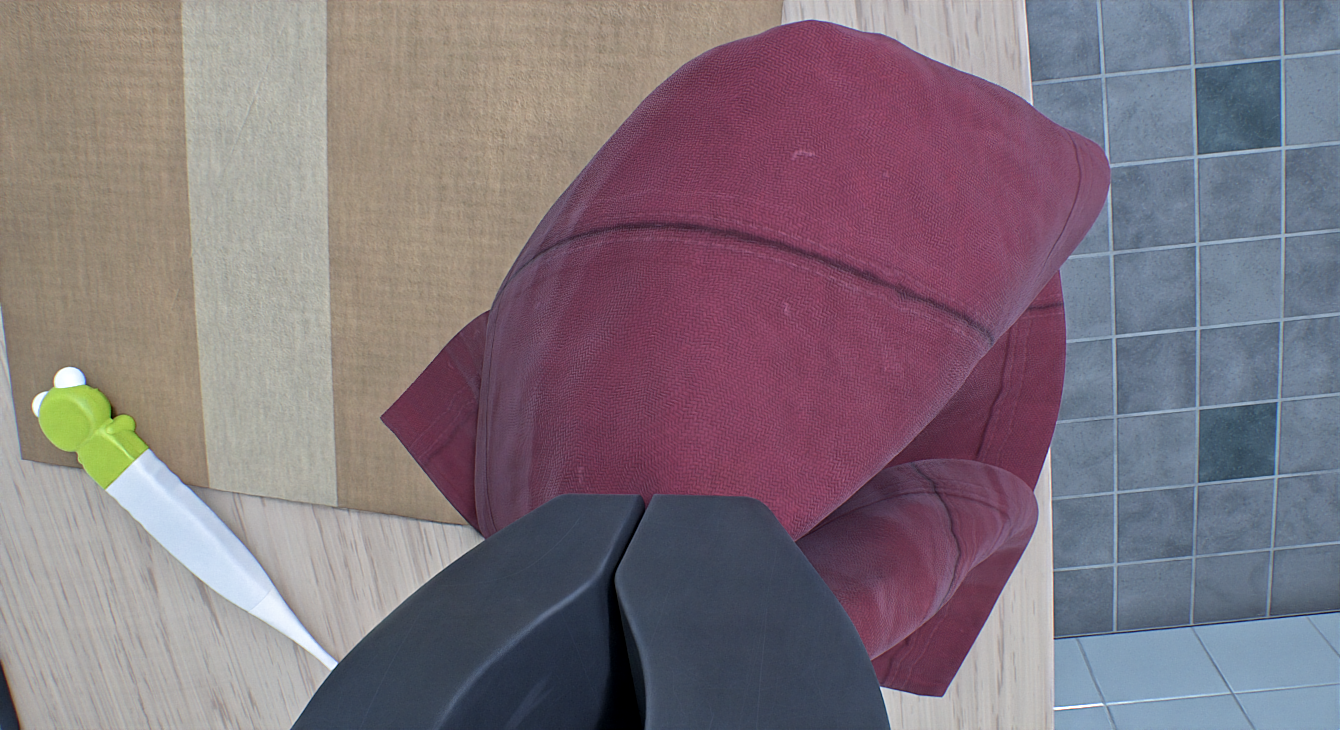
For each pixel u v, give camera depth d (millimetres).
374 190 303
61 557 368
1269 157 1096
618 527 140
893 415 193
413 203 303
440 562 345
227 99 300
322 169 303
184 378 331
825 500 180
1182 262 1144
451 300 311
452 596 125
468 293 309
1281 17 1051
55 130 311
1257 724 1079
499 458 212
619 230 199
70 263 324
